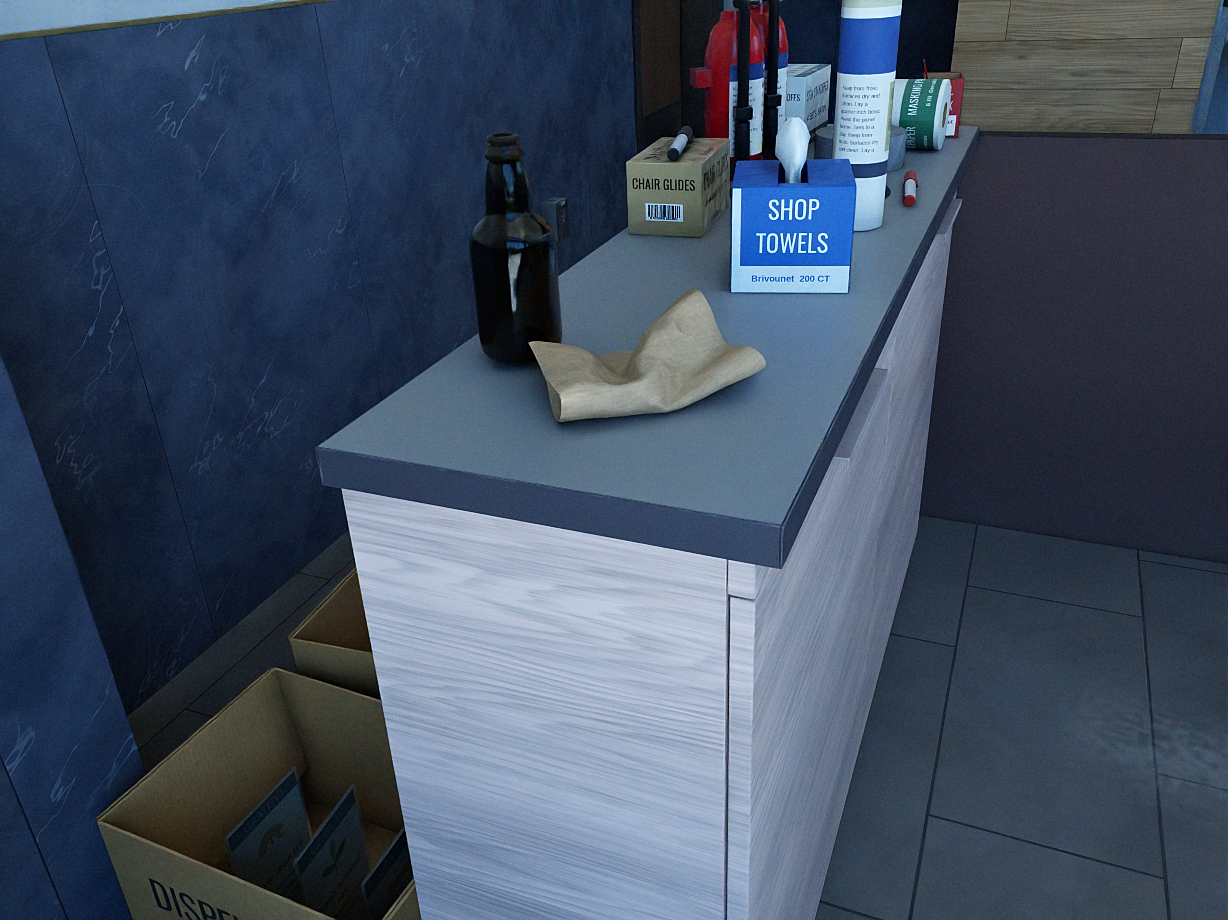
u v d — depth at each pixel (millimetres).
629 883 859
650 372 757
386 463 723
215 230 1790
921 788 1541
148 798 1277
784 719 857
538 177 2892
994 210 1769
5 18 1409
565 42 2932
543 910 922
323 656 1437
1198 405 1848
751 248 986
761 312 957
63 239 1519
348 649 1415
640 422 757
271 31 1851
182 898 1205
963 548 2108
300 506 2111
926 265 1439
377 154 2187
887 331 957
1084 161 1670
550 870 892
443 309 2519
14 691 1146
